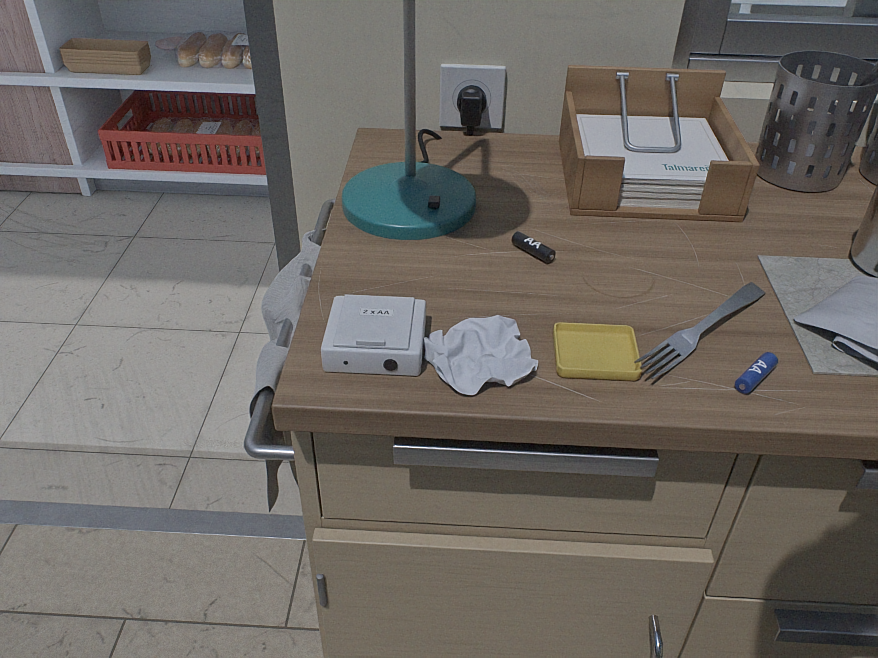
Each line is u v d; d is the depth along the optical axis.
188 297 2.240
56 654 1.403
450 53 0.994
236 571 1.542
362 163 0.959
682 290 0.762
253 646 1.421
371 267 0.784
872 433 0.616
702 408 0.635
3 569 1.537
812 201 0.904
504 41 0.981
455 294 0.751
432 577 0.786
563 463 0.659
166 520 1.632
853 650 0.858
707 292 0.760
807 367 0.676
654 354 0.686
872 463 0.653
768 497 0.708
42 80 2.389
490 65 0.997
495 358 0.654
